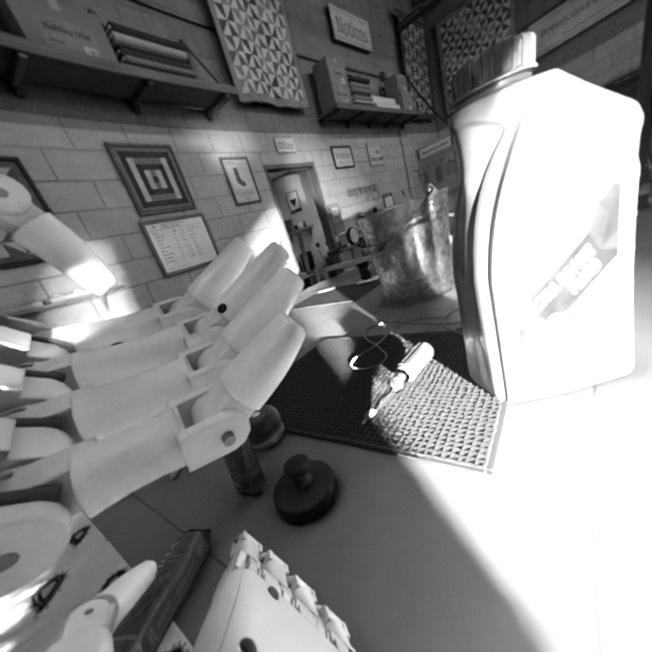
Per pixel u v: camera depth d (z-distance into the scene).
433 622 0.233
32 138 2.407
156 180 2.947
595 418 0.352
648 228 0.906
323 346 0.808
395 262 0.898
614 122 0.319
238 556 0.158
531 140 0.309
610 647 0.207
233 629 0.117
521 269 0.344
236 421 0.079
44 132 2.454
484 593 0.239
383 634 0.235
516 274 0.346
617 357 0.384
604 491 0.282
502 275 0.345
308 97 4.542
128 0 2.952
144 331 0.118
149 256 2.868
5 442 0.068
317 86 4.523
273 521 0.348
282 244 3.779
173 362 0.095
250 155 3.745
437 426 0.400
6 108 2.340
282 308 0.098
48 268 2.392
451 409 0.422
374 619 0.243
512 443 0.348
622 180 0.331
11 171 2.307
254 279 0.112
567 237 0.338
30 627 0.343
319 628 0.158
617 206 0.337
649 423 0.333
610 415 0.352
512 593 0.235
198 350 0.100
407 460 0.367
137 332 0.117
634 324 0.498
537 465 0.317
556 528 0.265
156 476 0.074
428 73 7.324
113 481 0.068
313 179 4.612
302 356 0.787
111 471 0.068
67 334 0.111
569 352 0.375
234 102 3.635
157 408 0.089
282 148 4.105
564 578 0.237
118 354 0.101
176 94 2.945
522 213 0.327
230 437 0.077
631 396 0.369
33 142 2.408
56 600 0.359
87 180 2.598
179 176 3.102
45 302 2.368
